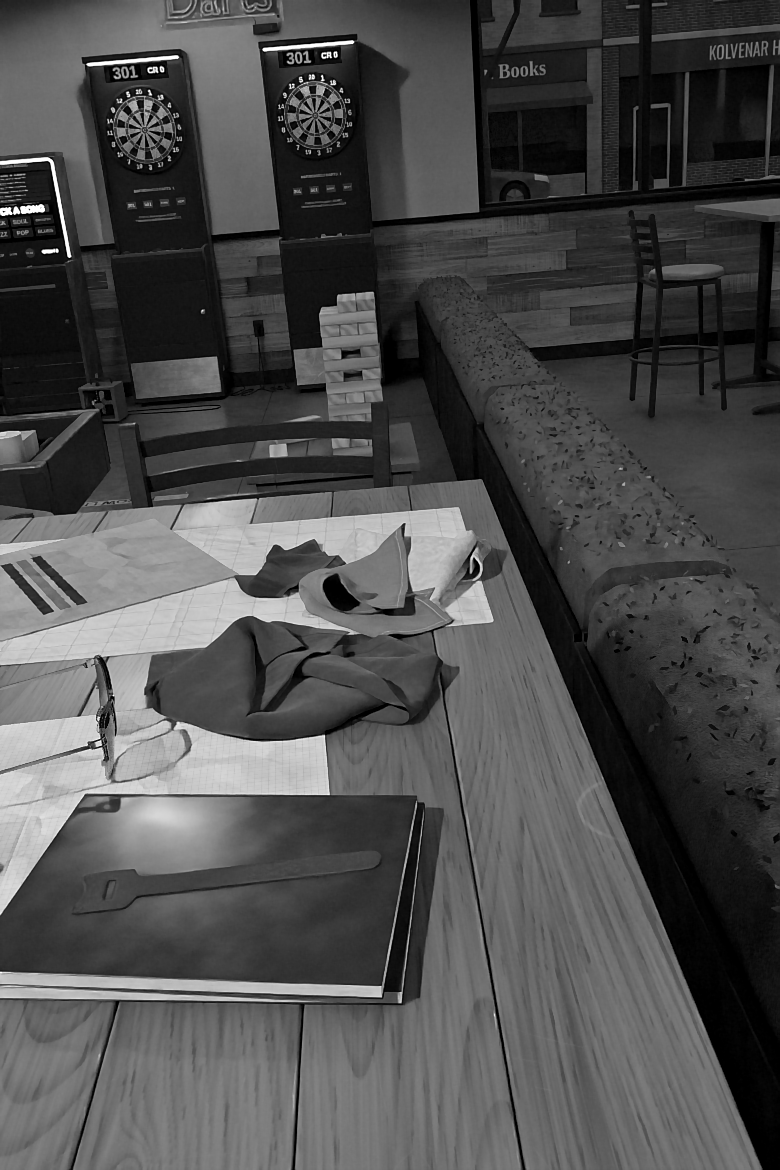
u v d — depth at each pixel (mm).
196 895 609
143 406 7237
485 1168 453
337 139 6834
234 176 7100
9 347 7052
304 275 6919
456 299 6158
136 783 763
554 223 7267
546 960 566
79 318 7031
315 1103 492
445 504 1313
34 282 6903
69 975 558
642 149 7148
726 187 7239
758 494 4479
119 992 560
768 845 1284
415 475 5154
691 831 1477
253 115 6963
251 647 889
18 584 1162
